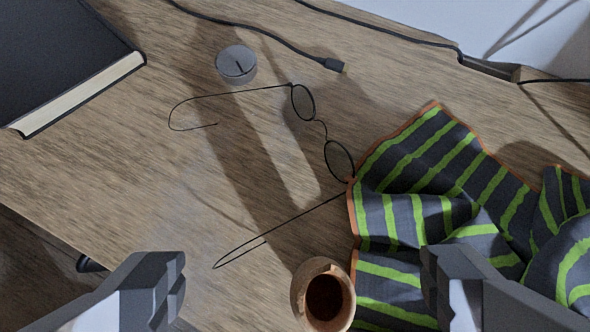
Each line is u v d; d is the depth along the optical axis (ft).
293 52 1.190
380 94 1.091
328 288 0.721
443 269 0.242
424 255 0.277
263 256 0.787
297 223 0.835
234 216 0.840
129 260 0.259
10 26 1.085
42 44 1.043
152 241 0.799
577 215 0.810
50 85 0.950
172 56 1.158
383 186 0.881
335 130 1.003
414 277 0.708
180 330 2.235
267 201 0.866
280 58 1.170
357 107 1.056
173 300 0.261
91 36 1.073
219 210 0.847
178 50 1.176
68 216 0.828
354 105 1.061
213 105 1.041
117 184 0.879
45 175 0.888
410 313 0.683
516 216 0.862
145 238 0.802
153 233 0.809
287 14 1.314
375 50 1.212
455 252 0.265
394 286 0.707
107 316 0.217
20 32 1.071
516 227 0.838
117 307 0.223
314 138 0.983
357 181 0.838
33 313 2.281
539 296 0.213
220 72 1.036
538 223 0.818
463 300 0.231
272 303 0.732
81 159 0.918
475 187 0.904
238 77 1.034
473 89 1.119
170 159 0.926
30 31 1.075
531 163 0.961
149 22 1.258
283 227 0.828
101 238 0.800
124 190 0.870
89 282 2.385
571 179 0.929
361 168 0.895
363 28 1.281
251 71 1.054
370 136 0.994
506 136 1.012
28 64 0.993
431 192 0.824
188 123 0.998
